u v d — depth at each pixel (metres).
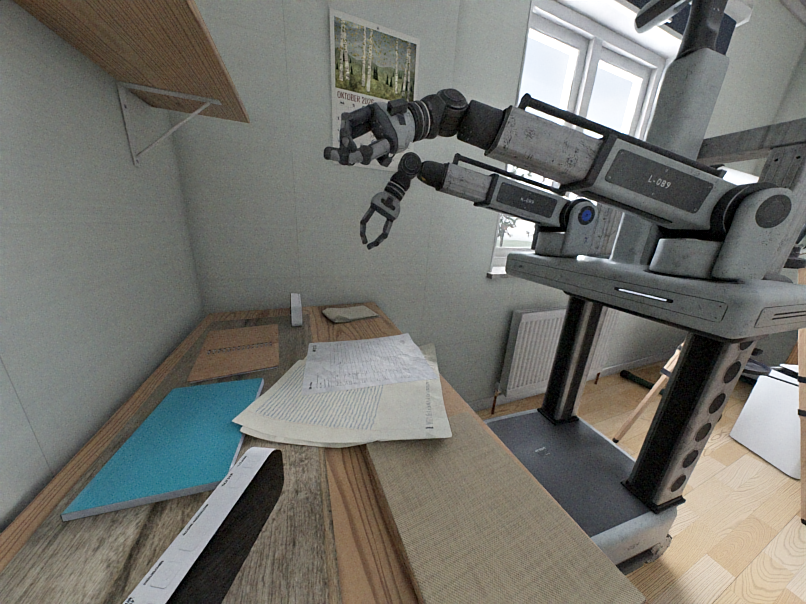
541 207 0.758
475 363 1.388
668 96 0.608
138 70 0.443
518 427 1.042
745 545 0.900
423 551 0.238
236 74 0.710
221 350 0.576
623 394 1.720
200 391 0.445
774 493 1.092
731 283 0.473
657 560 0.845
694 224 0.482
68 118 0.376
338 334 0.725
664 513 0.748
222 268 0.828
